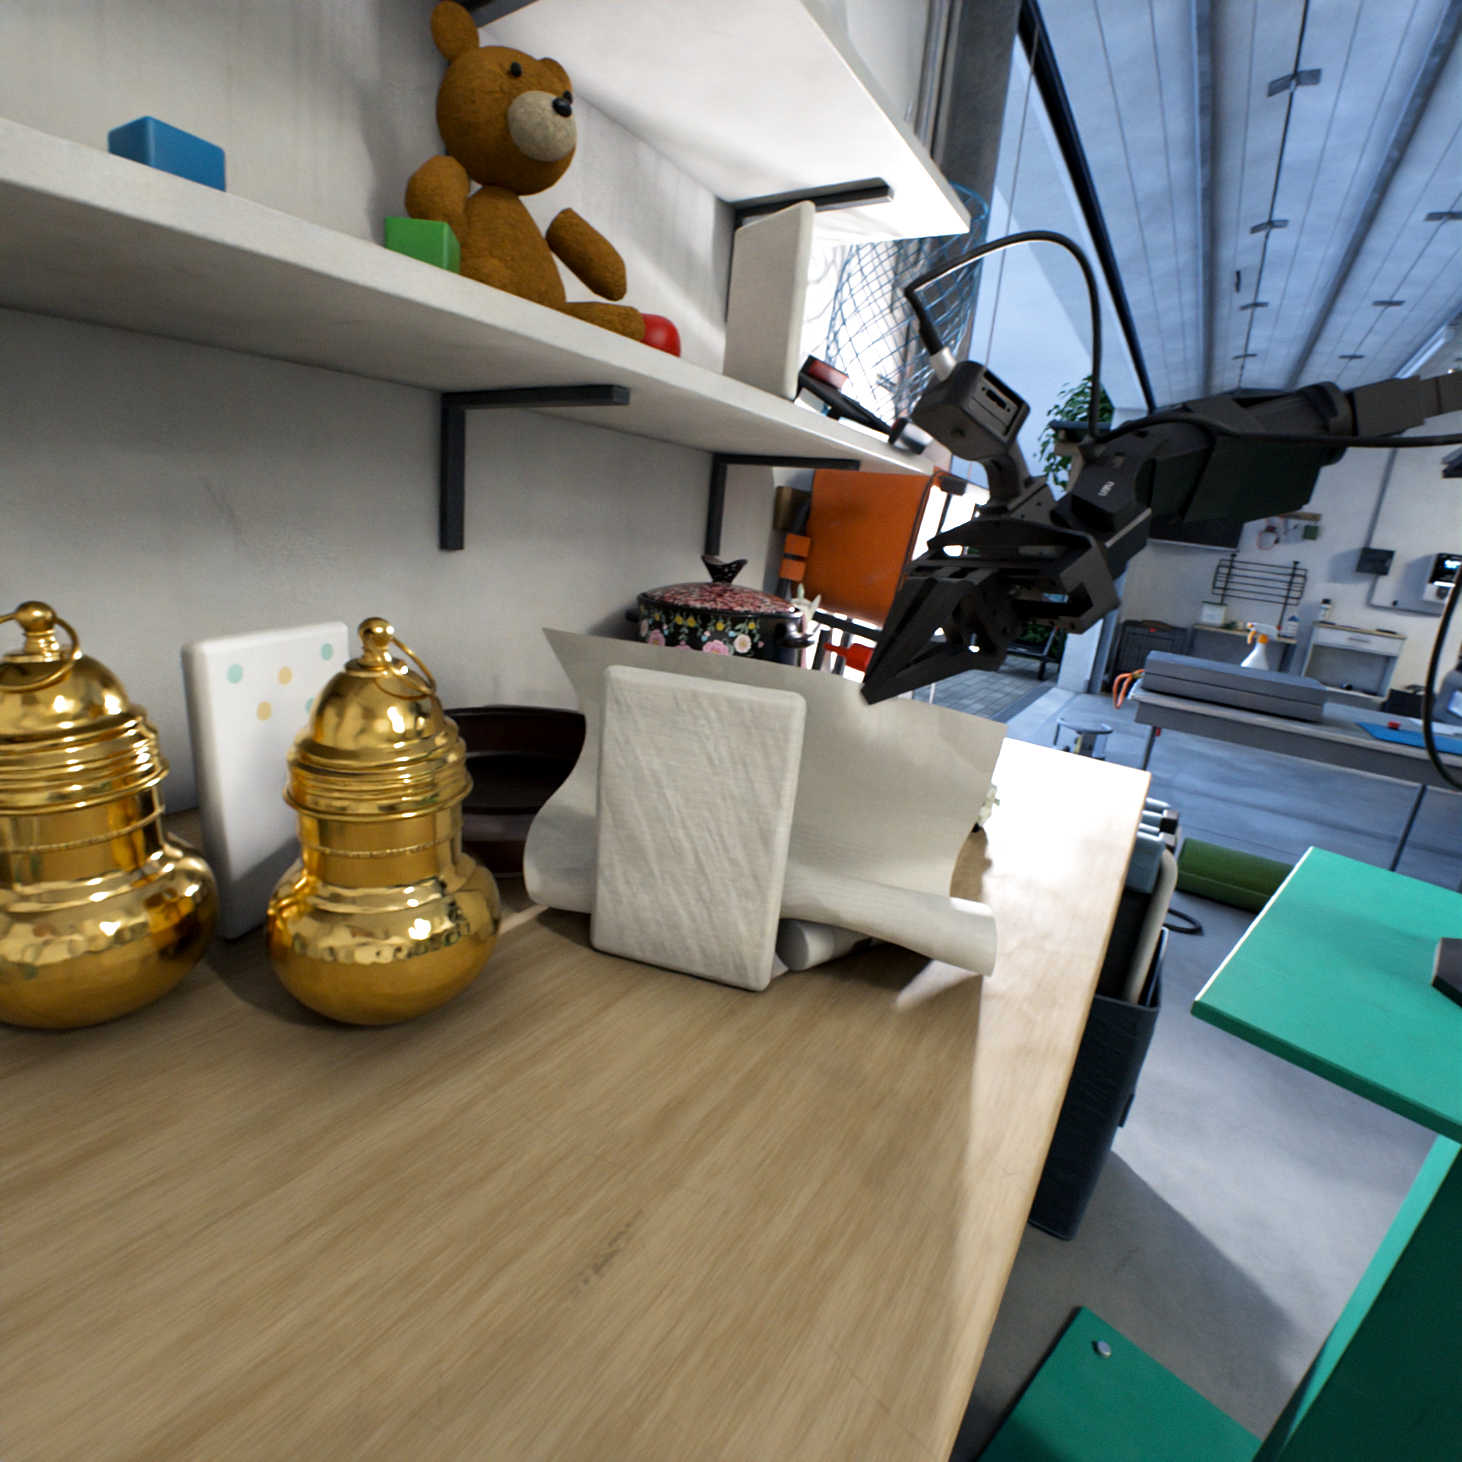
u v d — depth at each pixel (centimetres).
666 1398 20.5
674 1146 29.7
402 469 64.1
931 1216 27.4
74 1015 29.6
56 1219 23.1
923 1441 19.9
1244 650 620.3
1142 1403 88.5
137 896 30.9
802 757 45.6
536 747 71.6
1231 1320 101.0
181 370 48.2
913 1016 39.6
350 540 61.8
